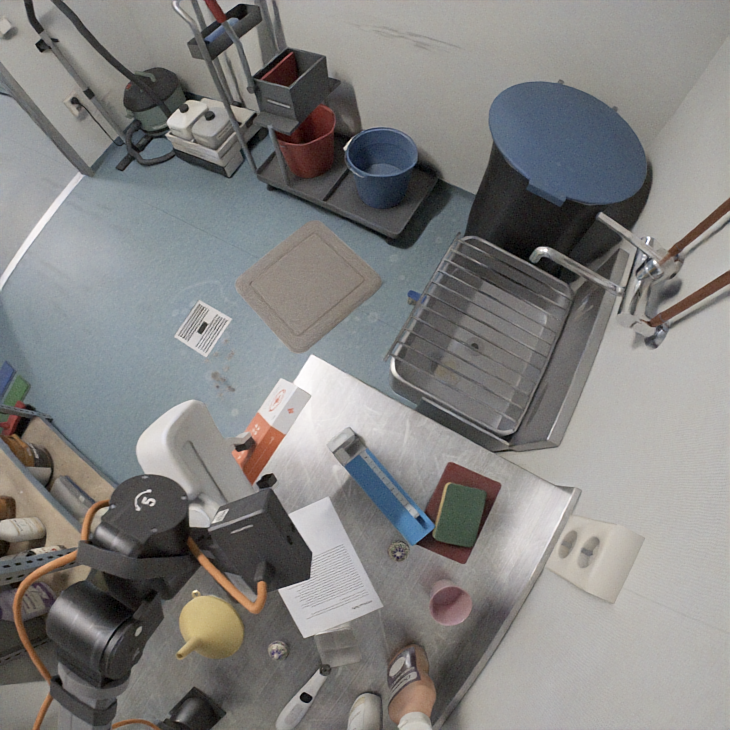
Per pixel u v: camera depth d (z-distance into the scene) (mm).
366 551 627
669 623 258
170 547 249
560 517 560
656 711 204
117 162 1987
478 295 1308
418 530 598
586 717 266
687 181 666
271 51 1491
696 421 379
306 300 1704
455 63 1181
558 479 682
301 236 1789
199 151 1781
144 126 1884
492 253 1176
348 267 1742
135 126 1835
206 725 500
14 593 777
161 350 1671
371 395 695
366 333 1672
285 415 439
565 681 330
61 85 1452
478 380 1234
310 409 691
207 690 556
